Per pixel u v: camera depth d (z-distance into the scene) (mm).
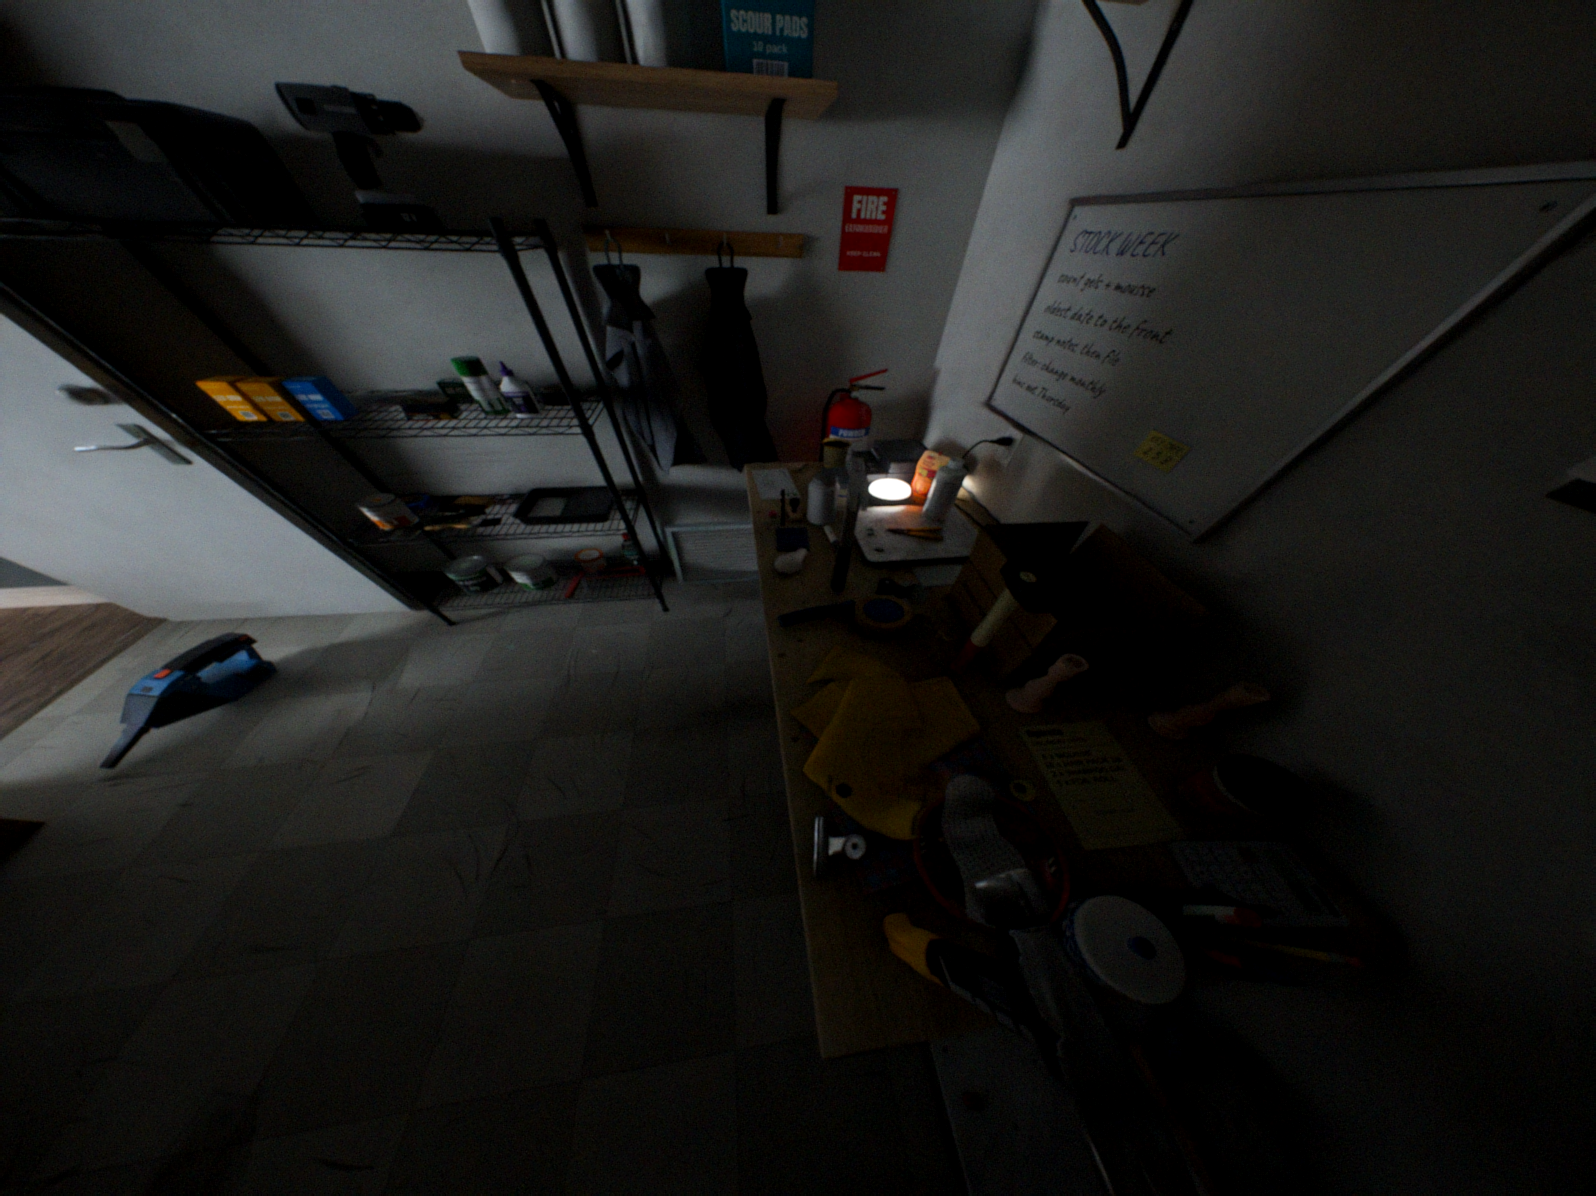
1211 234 589
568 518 1484
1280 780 522
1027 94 906
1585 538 355
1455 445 415
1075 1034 179
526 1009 964
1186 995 699
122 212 775
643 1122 848
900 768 599
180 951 1021
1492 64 374
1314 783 551
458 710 1540
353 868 1161
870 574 975
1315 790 551
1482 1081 441
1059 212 857
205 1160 799
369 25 784
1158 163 659
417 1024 941
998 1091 754
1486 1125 441
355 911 1090
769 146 970
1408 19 415
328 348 1200
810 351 1364
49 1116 832
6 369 993
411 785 1333
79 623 1800
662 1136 836
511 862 1183
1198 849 541
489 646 1773
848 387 1481
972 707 709
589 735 1481
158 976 987
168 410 1006
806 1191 793
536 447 1530
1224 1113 605
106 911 1074
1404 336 431
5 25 742
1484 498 402
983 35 877
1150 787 613
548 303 1173
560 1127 841
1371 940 486
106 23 751
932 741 644
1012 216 992
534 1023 948
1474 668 418
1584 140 338
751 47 763
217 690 1484
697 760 1424
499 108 882
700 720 1539
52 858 1157
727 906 1122
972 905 474
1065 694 735
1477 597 411
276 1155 806
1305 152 496
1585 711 363
